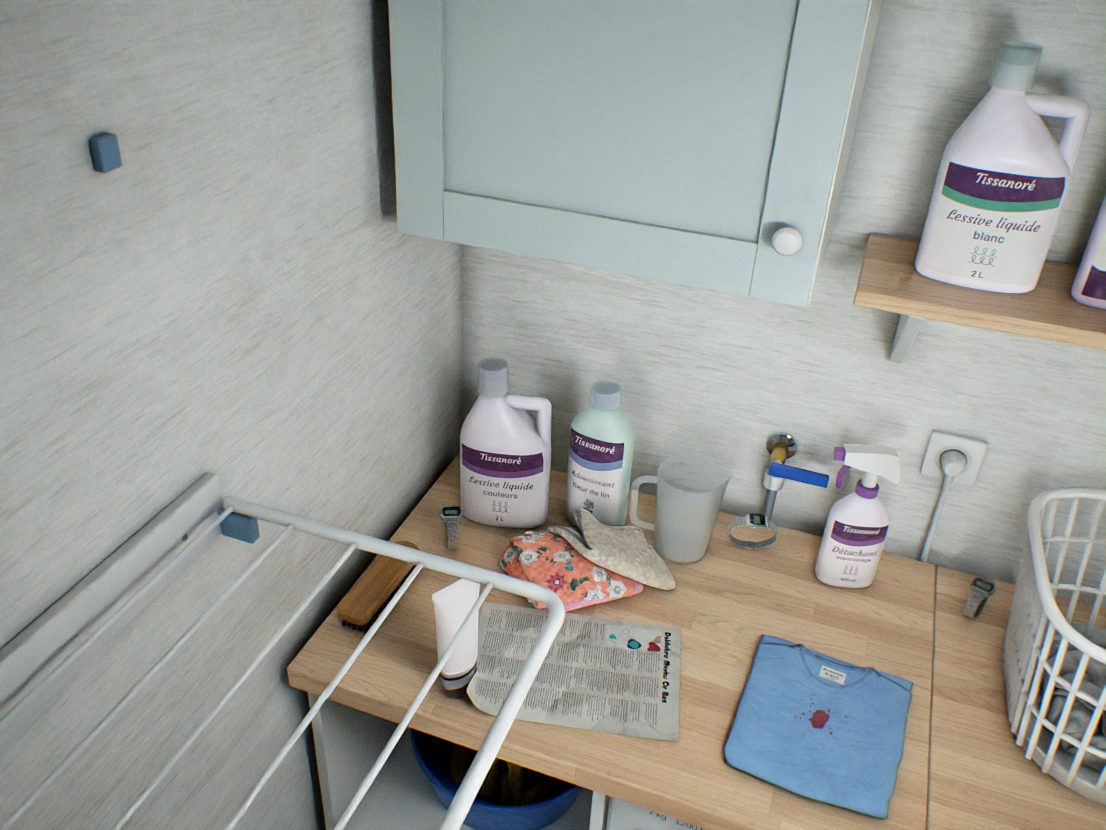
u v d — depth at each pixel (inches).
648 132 44.96
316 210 47.16
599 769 47.85
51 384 33.56
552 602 38.27
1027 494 59.48
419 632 55.25
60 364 33.76
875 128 52.23
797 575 60.66
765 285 46.28
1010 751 49.77
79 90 31.92
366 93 49.17
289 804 58.79
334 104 46.60
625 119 45.04
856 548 58.01
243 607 48.80
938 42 49.17
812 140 42.24
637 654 54.43
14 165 30.17
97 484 36.83
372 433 58.47
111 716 32.97
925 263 49.35
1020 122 44.73
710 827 46.62
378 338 56.46
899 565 61.85
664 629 56.18
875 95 51.42
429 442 67.33
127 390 37.27
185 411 40.93
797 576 60.58
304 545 53.45
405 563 57.85
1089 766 48.61
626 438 59.31
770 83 41.99
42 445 33.79
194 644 45.38
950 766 48.83
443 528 63.24
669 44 42.69
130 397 37.52
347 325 52.61
